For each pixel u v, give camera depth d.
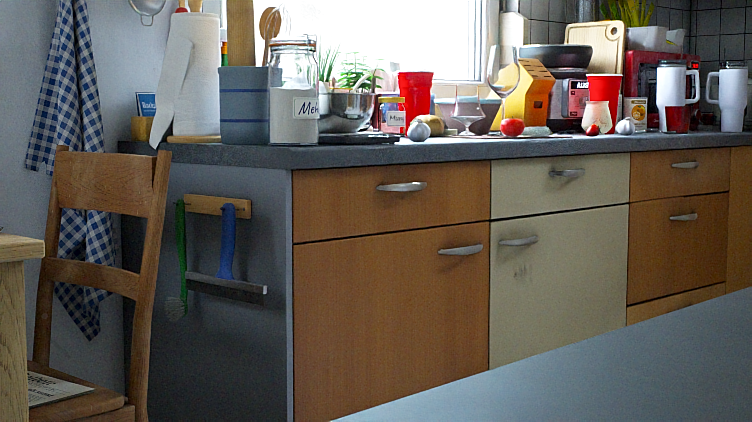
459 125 2.908
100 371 2.308
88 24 2.165
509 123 2.460
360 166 2.040
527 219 2.455
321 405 2.007
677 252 3.000
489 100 2.866
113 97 2.283
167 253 2.191
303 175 1.931
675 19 4.044
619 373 0.578
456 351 2.296
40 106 2.159
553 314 2.562
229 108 2.041
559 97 3.102
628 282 2.812
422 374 2.218
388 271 2.118
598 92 2.955
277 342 1.950
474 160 2.296
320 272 1.980
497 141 2.327
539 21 3.397
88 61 2.150
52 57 2.167
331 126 2.095
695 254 3.081
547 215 2.514
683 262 3.031
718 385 0.554
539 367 0.590
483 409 0.507
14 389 1.419
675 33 3.535
